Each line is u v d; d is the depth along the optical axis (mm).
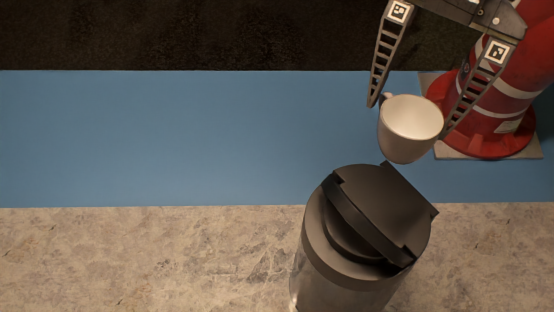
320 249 775
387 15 612
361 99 1211
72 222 1043
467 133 1145
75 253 1014
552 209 1102
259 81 1222
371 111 1197
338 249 769
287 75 1234
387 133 609
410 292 1008
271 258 1027
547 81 980
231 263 1019
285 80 1227
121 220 1049
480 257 1046
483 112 1091
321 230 789
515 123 1122
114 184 1086
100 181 1088
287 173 1115
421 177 1124
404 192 803
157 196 1078
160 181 1094
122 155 1118
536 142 1167
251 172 1112
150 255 1019
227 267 1015
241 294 992
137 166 1107
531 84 989
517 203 1105
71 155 1113
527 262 1046
